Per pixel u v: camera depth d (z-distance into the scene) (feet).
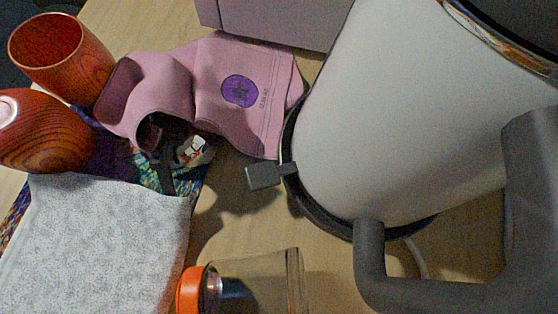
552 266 0.196
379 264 0.579
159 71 0.774
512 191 0.245
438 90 0.284
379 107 0.363
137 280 0.726
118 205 0.785
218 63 0.963
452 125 0.301
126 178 0.875
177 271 0.757
